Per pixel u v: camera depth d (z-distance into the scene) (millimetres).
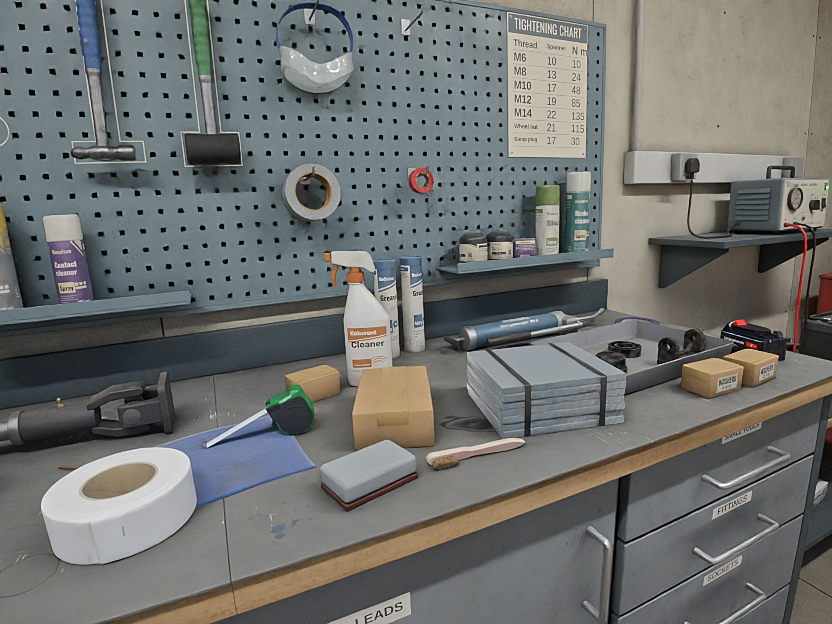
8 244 805
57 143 859
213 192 987
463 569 616
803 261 1459
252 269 1048
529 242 1254
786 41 1728
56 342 939
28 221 862
